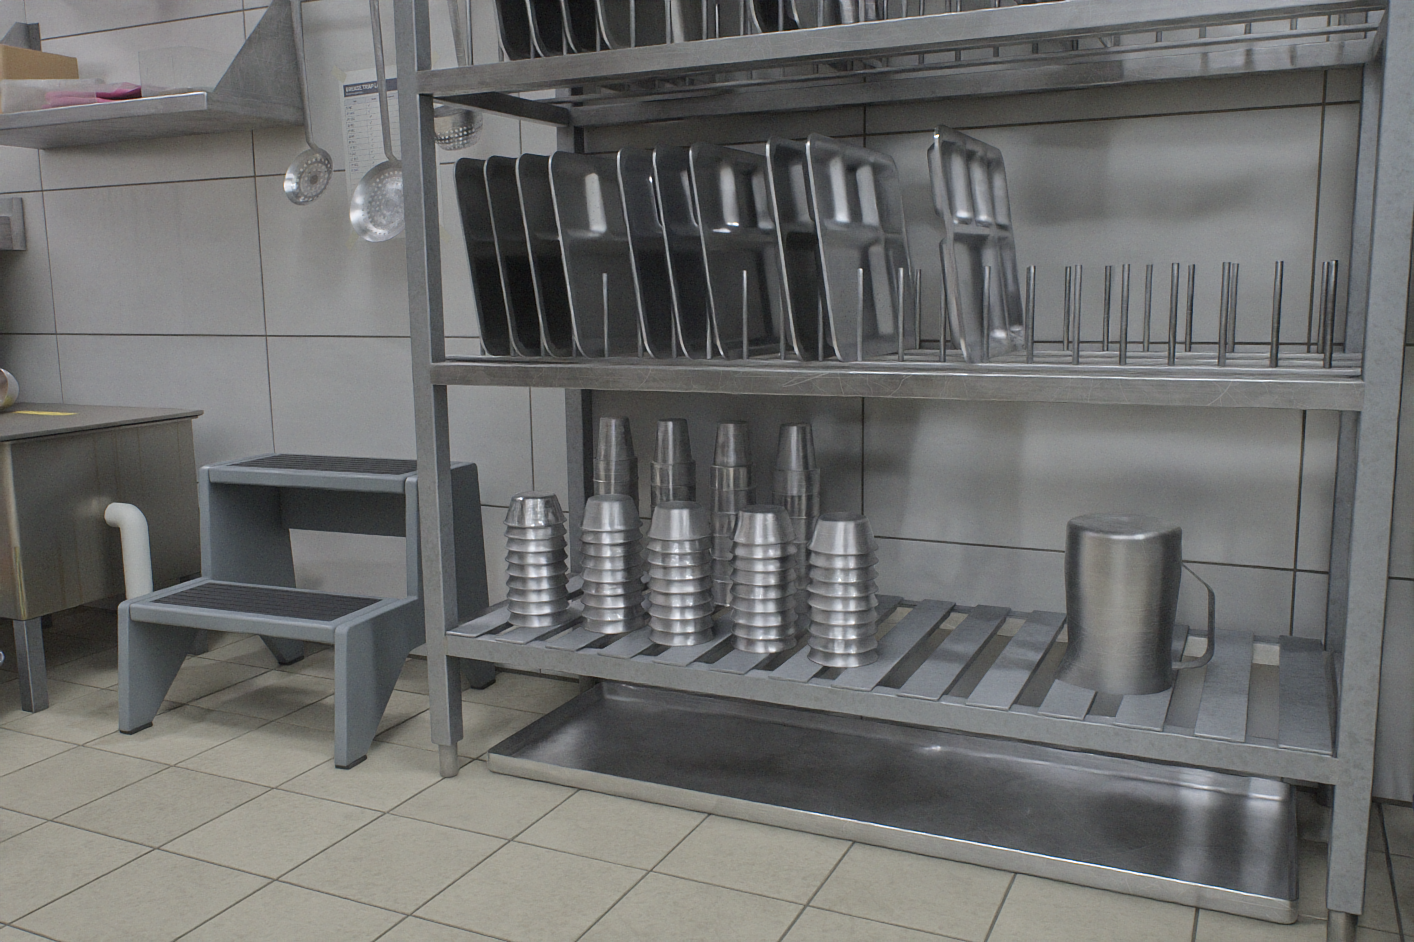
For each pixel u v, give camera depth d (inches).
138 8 92.38
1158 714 52.25
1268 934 50.75
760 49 53.82
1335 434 61.51
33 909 54.33
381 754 71.65
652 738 73.09
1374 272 44.88
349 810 64.07
